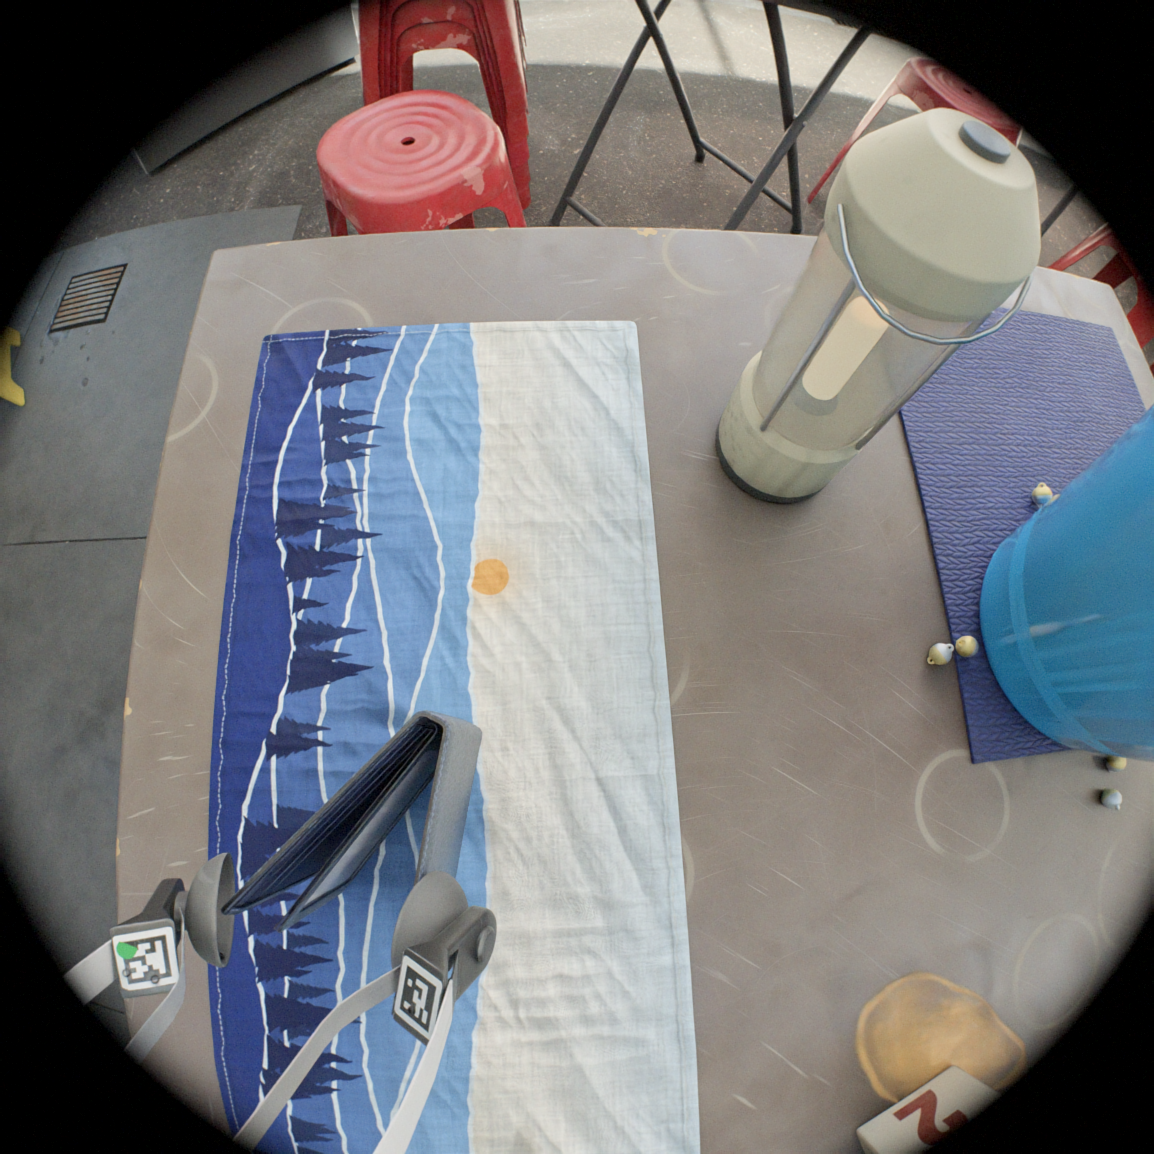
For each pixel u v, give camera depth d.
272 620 0.294
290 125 1.388
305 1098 0.234
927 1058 0.252
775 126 1.465
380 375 0.335
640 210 1.337
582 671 0.295
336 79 1.452
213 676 0.285
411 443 0.324
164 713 0.279
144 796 0.267
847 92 1.550
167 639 0.289
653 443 0.333
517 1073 0.243
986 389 0.356
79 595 1.019
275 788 0.272
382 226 0.780
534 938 0.261
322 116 1.400
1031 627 0.258
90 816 0.916
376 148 0.776
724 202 1.362
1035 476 0.340
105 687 0.978
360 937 0.256
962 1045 0.253
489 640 0.297
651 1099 0.243
